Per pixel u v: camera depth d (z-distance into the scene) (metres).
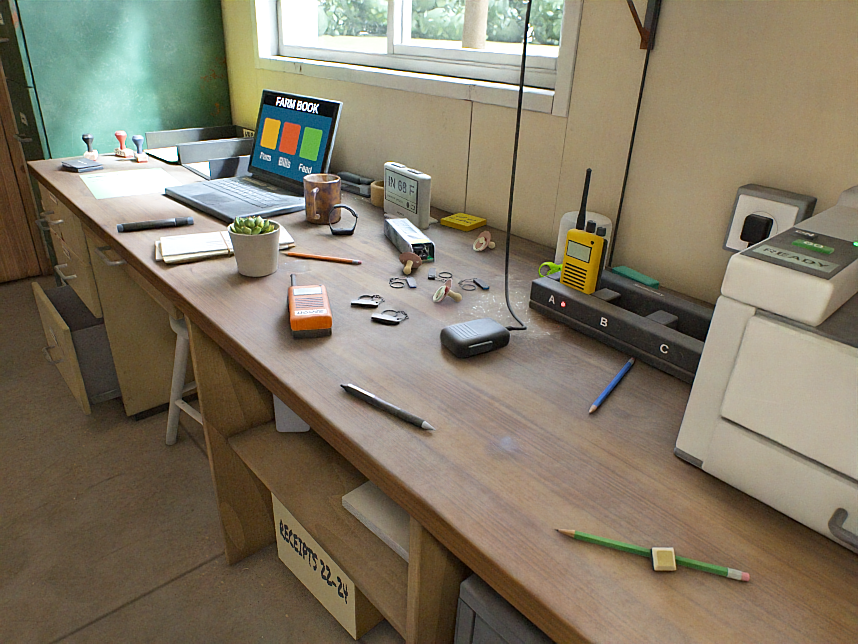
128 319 1.706
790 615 0.458
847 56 0.774
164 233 1.205
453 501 0.558
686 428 0.612
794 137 0.848
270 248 1.005
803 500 0.522
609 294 0.890
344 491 1.105
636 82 1.003
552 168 1.182
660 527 0.538
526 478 0.591
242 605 1.280
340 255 1.134
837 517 0.488
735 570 0.487
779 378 0.510
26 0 1.643
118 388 1.784
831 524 0.483
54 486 1.571
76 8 1.730
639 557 0.506
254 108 2.031
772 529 0.541
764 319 0.510
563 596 0.467
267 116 1.546
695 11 0.900
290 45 1.891
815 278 0.485
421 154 1.460
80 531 1.438
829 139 0.816
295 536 1.282
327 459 1.184
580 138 1.115
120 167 1.714
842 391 0.474
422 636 0.756
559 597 0.466
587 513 0.551
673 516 0.551
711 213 0.970
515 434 0.655
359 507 1.040
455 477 0.588
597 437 0.656
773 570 0.498
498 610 0.668
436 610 0.756
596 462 0.618
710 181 0.957
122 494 1.559
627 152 1.052
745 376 0.532
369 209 1.424
